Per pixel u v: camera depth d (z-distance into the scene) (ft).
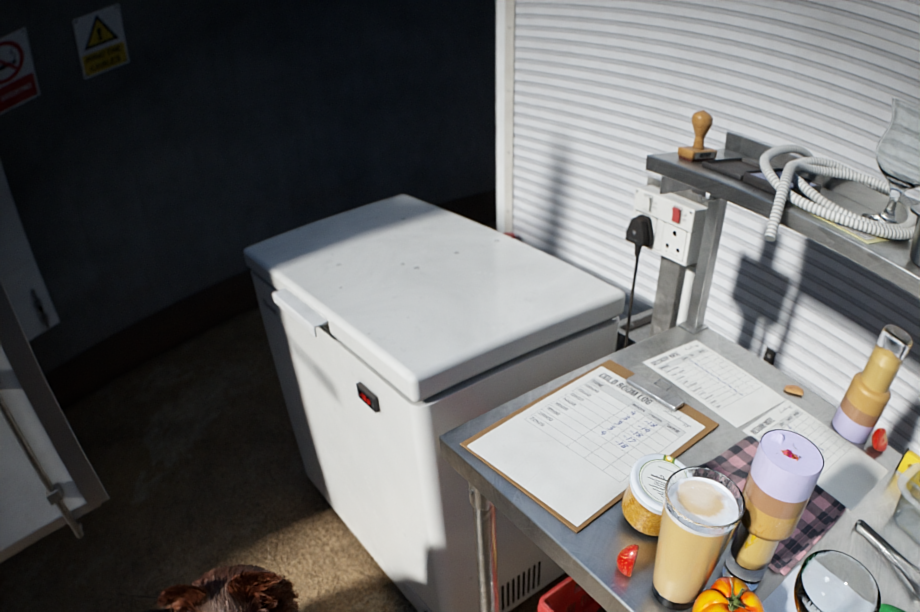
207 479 6.682
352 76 7.346
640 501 2.283
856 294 3.631
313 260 4.075
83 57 4.477
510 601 5.383
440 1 7.089
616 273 5.377
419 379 3.122
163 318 8.141
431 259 4.001
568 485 2.602
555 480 2.618
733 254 4.269
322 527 6.228
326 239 4.332
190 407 7.558
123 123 5.604
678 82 3.596
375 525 5.152
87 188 5.892
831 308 3.863
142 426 7.361
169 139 6.261
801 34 2.659
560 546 2.430
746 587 2.115
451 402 3.388
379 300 3.621
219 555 6.000
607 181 4.760
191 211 7.308
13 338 2.943
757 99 3.243
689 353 3.296
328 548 6.063
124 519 6.320
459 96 8.749
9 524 3.820
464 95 8.789
